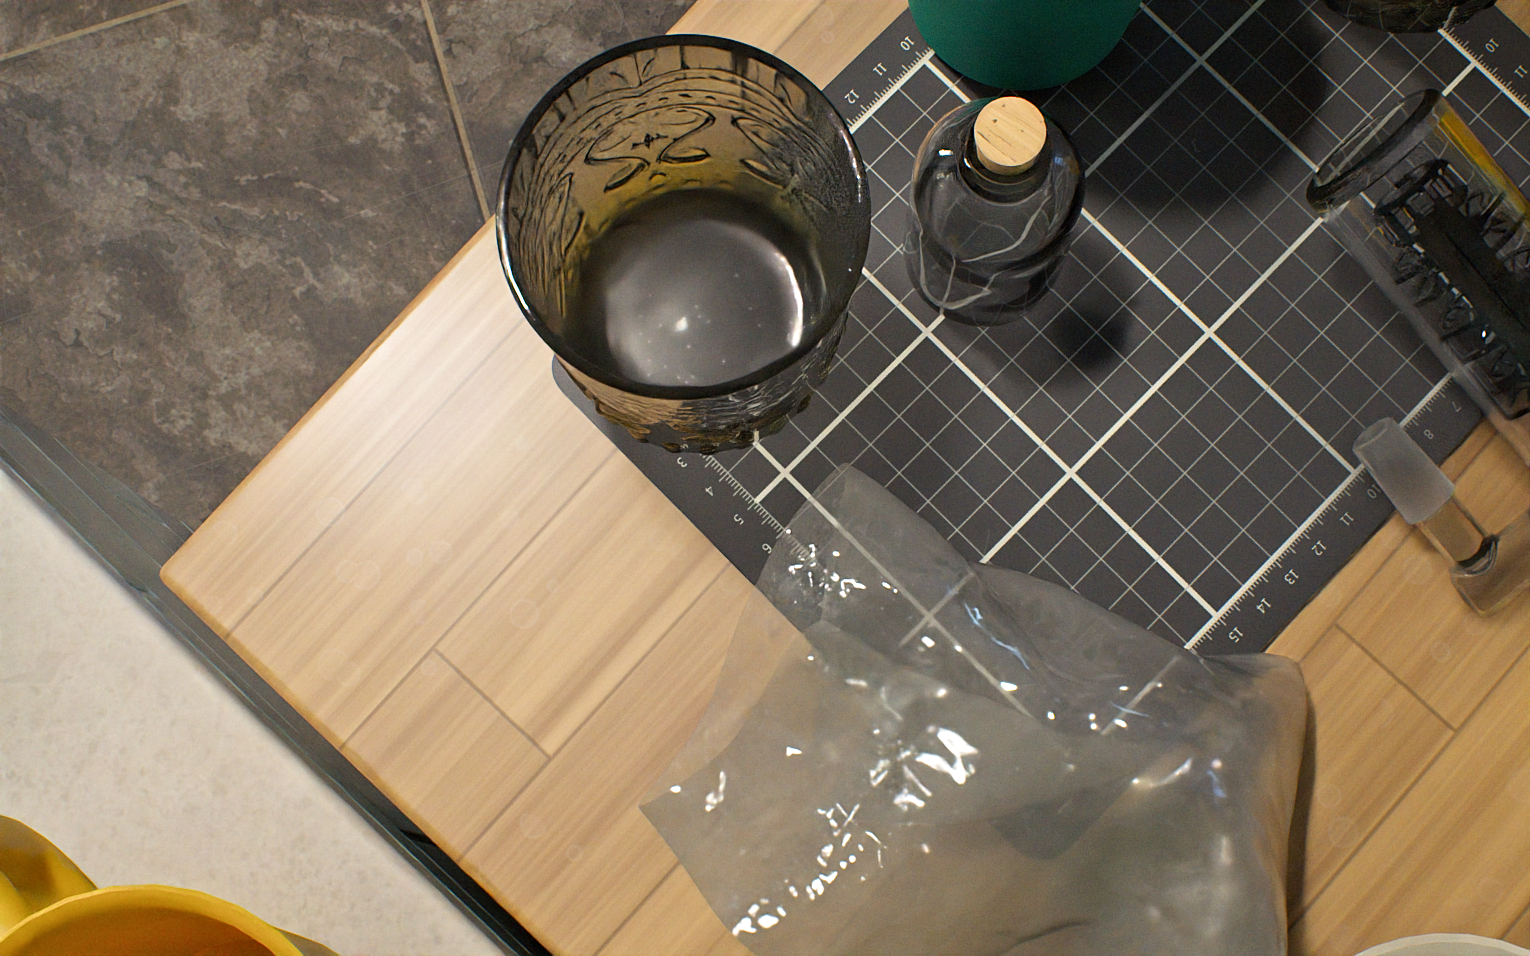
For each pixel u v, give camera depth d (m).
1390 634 0.626
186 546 0.636
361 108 1.595
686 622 0.630
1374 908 0.615
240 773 0.666
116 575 0.689
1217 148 0.646
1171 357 0.637
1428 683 0.624
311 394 1.564
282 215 1.584
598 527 0.634
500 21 1.603
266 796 0.665
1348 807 0.619
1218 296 0.639
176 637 0.676
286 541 0.635
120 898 0.544
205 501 1.554
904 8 0.656
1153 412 0.634
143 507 1.020
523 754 0.625
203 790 0.665
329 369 1.567
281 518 0.636
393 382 0.642
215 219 1.584
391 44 1.601
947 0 0.595
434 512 0.636
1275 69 0.649
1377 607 0.627
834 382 0.637
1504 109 0.646
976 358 0.638
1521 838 0.617
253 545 0.635
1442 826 0.618
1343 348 0.636
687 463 0.634
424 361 0.642
